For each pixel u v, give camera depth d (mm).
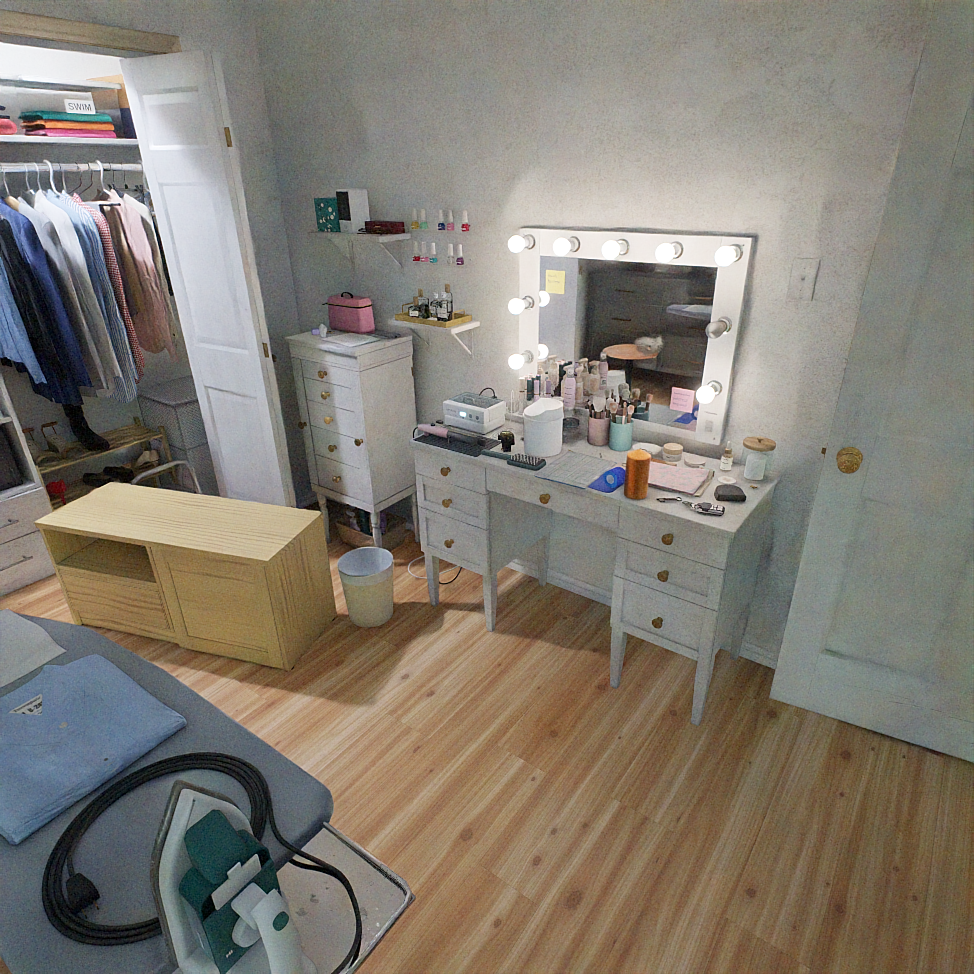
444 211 2516
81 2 2249
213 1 2582
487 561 2435
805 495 2107
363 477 2851
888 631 1975
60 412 3222
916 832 1824
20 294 2544
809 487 2090
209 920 647
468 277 2564
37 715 1036
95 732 1001
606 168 2094
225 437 3002
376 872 834
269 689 2349
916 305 1619
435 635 2602
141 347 3142
